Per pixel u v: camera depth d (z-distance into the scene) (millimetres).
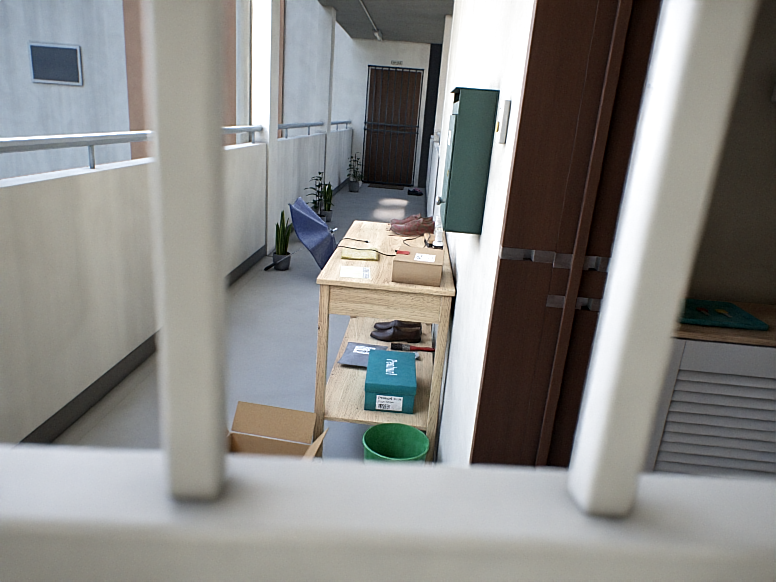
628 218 120
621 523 133
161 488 133
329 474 143
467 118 1323
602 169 1010
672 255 115
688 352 1234
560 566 127
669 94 107
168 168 106
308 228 4410
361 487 139
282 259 4676
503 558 125
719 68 105
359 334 2933
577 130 994
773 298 1487
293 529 123
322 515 128
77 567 122
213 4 100
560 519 133
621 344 121
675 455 1317
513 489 142
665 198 112
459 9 3689
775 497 148
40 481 132
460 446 1421
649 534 130
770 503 145
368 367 2285
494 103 1310
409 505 134
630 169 1418
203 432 123
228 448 2038
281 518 126
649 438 1300
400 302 1972
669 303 118
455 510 133
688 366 1243
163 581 124
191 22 99
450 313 2123
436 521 129
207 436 124
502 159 1158
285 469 143
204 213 109
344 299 1983
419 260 1975
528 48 974
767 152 1384
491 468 151
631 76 962
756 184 1407
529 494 141
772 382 1247
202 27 100
